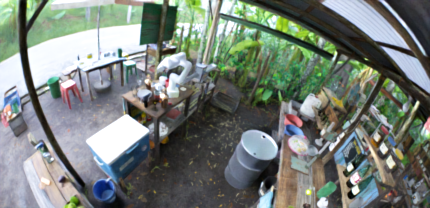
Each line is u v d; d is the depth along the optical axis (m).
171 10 1.758
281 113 2.539
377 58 1.118
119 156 1.189
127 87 3.249
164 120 2.055
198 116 3.050
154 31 1.683
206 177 1.962
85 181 1.330
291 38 2.567
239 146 1.755
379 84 0.956
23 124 1.227
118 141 1.295
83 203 0.657
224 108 3.483
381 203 1.611
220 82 4.528
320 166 1.423
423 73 0.307
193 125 2.794
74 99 2.390
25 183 0.702
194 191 1.744
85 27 6.761
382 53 0.660
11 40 2.497
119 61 2.853
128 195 1.439
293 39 2.557
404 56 0.455
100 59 2.620
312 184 1.198
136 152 1.435
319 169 1.382
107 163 1.075
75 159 1.496
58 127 1.739
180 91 1.958
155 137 1.645
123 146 1.269
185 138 2.479
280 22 3.606
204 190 1.788
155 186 1.655
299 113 2.346
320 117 1.883
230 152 2.455
